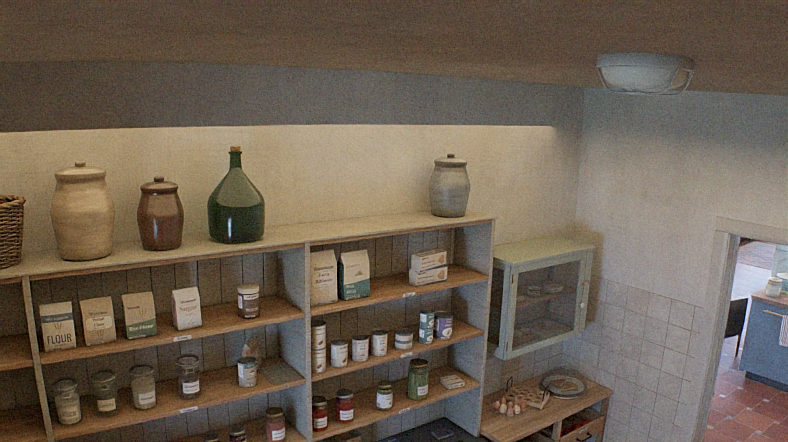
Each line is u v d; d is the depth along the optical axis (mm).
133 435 2300
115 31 1145
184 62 2188
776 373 5297
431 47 1488
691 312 3139
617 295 3554
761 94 2694
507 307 3086
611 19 869
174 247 2088
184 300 2124
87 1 775
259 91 2407
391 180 2877
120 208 2155
